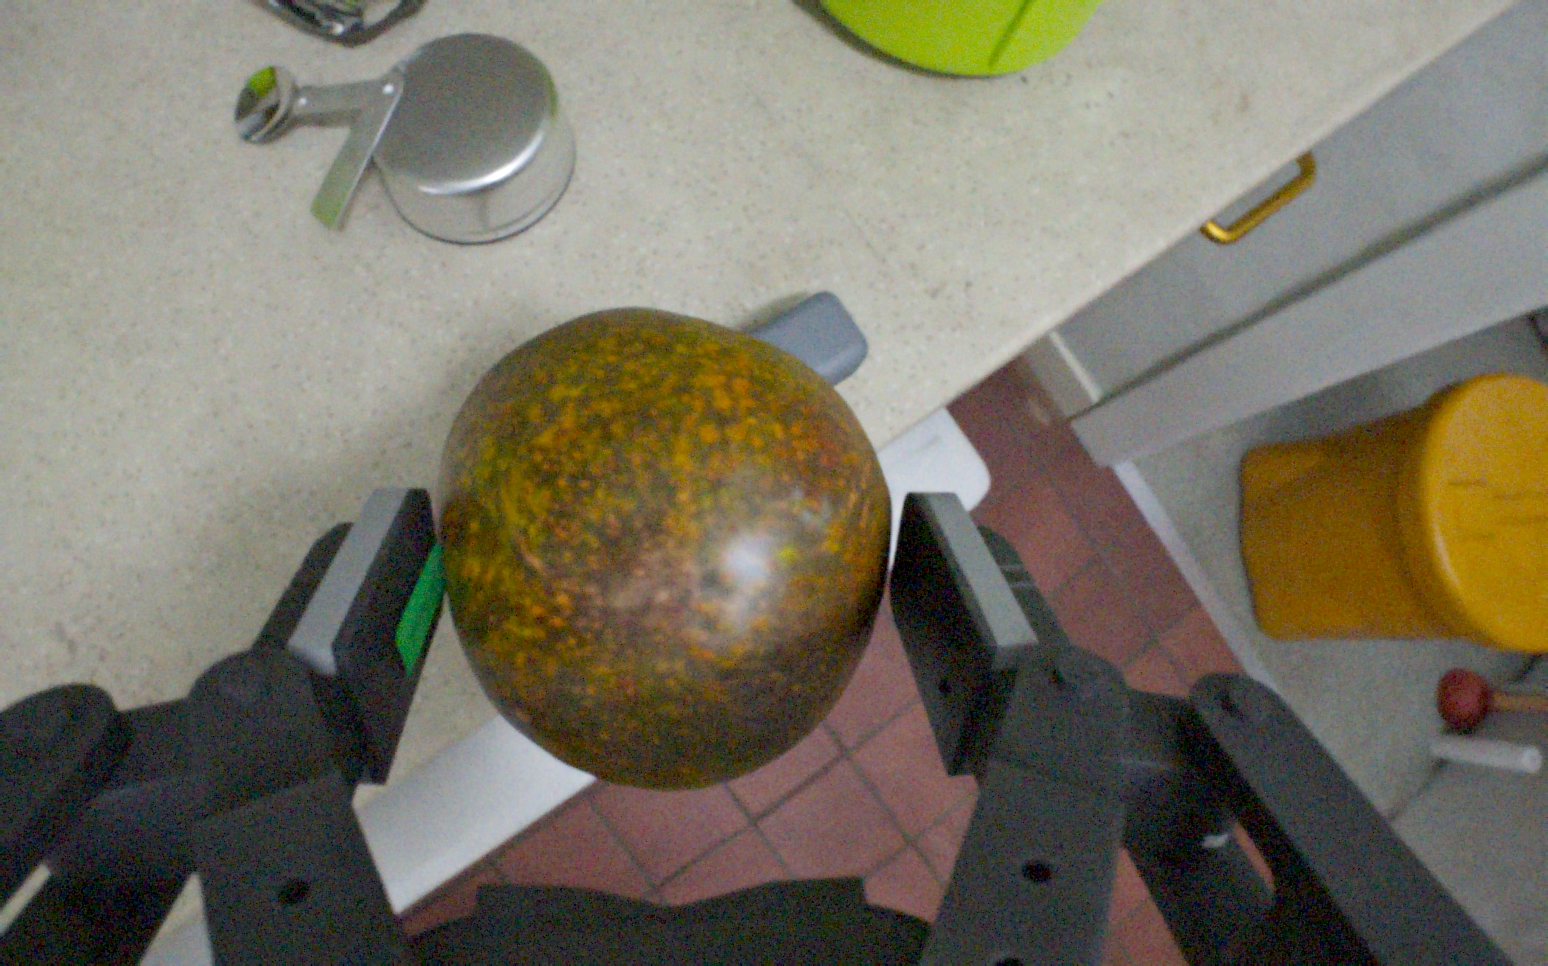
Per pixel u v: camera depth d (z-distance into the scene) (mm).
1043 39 253
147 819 70
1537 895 936
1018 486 1214
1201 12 301
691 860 1072
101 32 242
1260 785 73
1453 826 1116
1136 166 283
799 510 102
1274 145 295
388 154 216
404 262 243
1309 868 65
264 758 67
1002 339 265
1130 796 85
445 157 218
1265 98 298
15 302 225
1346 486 1019
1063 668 85
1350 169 619
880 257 263
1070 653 90
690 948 58
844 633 111
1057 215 275
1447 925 60
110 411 224
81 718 68
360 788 218
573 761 111
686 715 101
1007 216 272
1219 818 84
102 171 234
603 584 99
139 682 213
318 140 246
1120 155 283
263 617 222
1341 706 1231
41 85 236
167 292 232
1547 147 486
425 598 112
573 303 248
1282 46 305
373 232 243
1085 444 1225
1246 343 822
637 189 257
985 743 95
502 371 120
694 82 265
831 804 1107
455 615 112
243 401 230
